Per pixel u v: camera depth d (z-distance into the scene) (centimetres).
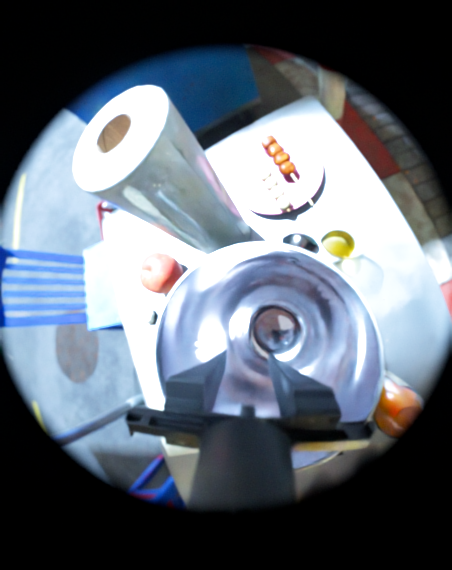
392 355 29.1
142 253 47.4
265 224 38.6
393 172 93.4
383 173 95.1
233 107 98.3
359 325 16.5
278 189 34.6
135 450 122.4
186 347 23.9
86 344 146.3
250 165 40.0
